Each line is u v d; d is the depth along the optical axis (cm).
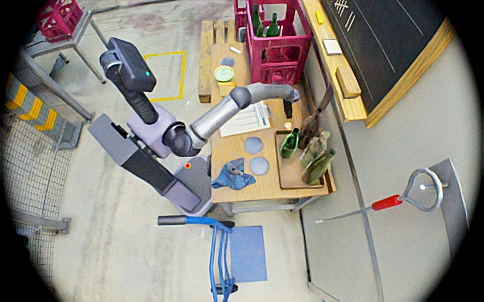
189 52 257.7
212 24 257.9
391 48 51.5
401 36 47.1
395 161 56.6
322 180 101.2
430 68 41.5
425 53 39.8
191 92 230.8
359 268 77.6
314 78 116.4
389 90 54.6
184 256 162.4
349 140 83.1
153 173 85.6
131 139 74.3
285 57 122.2
